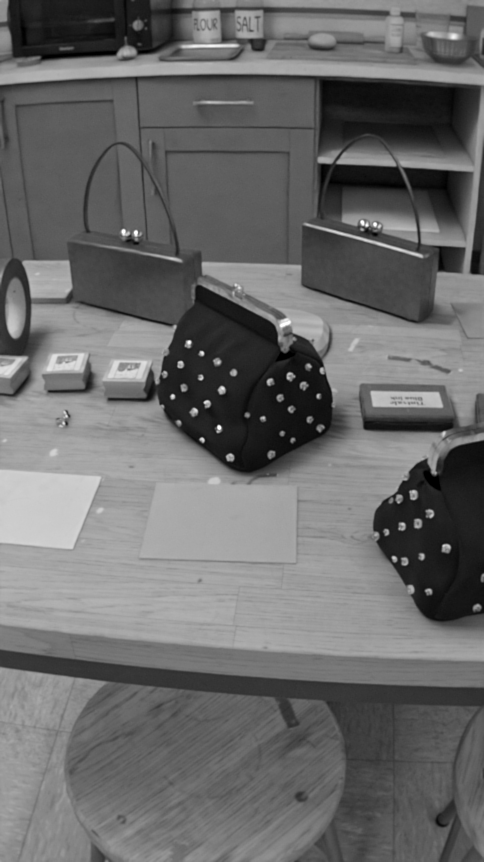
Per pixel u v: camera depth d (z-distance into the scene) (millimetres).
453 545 595
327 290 1134
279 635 627
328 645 617
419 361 982
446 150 2289
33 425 877
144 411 897
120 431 865
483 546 588
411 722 1379
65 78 2085
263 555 702
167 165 2244
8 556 703
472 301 1126
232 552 706
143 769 820
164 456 827
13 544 717
